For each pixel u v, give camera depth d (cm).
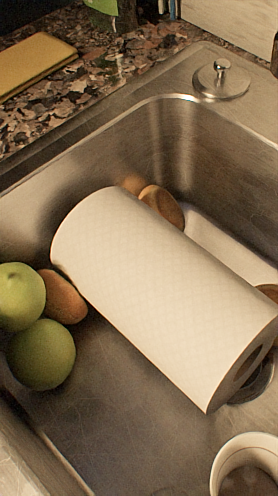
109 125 52.3
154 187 61.9
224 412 50.0
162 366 46.0
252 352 49.1
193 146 59.5
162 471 46.7
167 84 56.2
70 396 51.1
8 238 49.4
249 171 54.9
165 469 46.8
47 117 53.1
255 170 54.1
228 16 59.2
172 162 62.3
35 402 50.8
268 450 42.5
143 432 48.9
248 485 45.5
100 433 48.8
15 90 55.1
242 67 58.2
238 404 50.5
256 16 56.3
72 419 49.7
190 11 63.3
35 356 47.5
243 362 44.8
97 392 51.4
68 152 49.7
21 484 30.8
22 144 50.5
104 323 56.3
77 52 60.7
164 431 48.9
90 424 49.4
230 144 54.6
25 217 49.7
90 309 57.4
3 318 46.0
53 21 65.2
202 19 62.6
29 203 49.1
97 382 52.0
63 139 50.6
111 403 50.7
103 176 55.6
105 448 48.0
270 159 51.4
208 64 57.5
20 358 47.6
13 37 62.9
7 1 99.5
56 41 59.8
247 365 49.0
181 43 61.8
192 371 43.1
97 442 48.3
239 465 45.9
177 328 43.9
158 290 45.5
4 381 52.1
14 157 48.7
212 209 64.3
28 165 48.3
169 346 44.3
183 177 63.9
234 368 43.1
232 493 45.1
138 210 51.8
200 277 45.9
